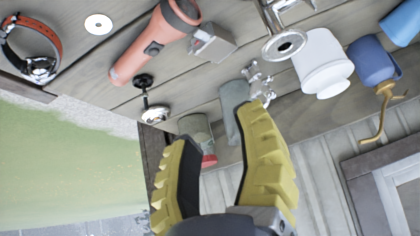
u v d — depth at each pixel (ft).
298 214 1.839
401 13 1.066
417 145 1.485
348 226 1.637
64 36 0.835
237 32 1.099
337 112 1.788
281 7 0.730
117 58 1.057
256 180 0.297
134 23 0.902
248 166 0.333
